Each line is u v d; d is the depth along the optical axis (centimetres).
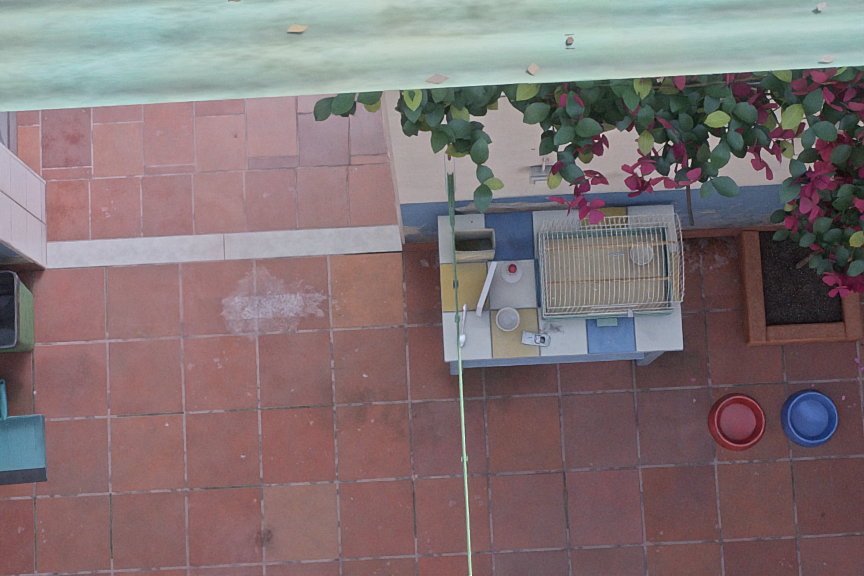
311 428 563.6
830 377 564.6
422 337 567.7
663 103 346.8
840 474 559.9
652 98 345.0
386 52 312.4
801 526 557.5
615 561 556.4
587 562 556.4
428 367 566.2
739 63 313.1
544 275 498.6
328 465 561.7
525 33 313.2
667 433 562.3
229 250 572.5
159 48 315.7
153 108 579.9
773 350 566.0
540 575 555.9
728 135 344.5
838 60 312.5
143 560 557.7
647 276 498.1
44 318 569.7
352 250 572.2
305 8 314.1
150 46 316.0
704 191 351.5
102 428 564.1
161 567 557.4
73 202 575.4
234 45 315.3
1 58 316.2
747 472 560.2
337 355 567.0
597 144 359.0
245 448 562.8
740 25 312.5
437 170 445.0
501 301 498.6
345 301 569.7
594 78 311.2
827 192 472.3
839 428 562.1
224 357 567.3
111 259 572.4
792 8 314.4
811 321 559.6
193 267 571.8
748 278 558.5
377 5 313.7
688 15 314.8
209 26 315.0
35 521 559.9
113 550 558.3
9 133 559.1
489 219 502.2
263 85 314.3
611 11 314.9
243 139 578.1
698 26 312.9
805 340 555.9
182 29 315.3
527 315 498.0
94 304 570.2
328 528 558.7
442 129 346.1
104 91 315.0
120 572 557.2
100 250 572.9
